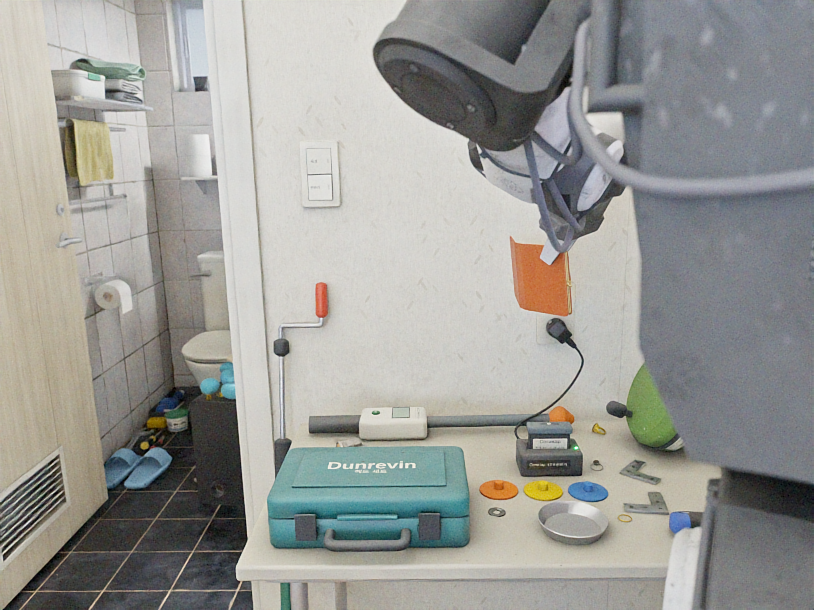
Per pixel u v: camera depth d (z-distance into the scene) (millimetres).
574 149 418
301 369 1321
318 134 1218
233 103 1196
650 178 245
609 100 317
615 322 1287
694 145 237
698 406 276
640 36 331
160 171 3329
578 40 357
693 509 974
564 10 379
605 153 277
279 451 1283
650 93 237
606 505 989
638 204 343
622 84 338
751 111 225
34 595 1953
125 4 3058
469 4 381
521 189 626
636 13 330
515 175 599
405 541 854
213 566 2074
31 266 2022
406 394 1329
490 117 410
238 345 1308
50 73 2132
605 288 1272
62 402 2181
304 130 1216
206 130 3279
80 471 2286
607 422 1292
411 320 1294
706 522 398
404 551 885
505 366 1312
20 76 1978
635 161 340
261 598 1428
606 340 1296
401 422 1216
